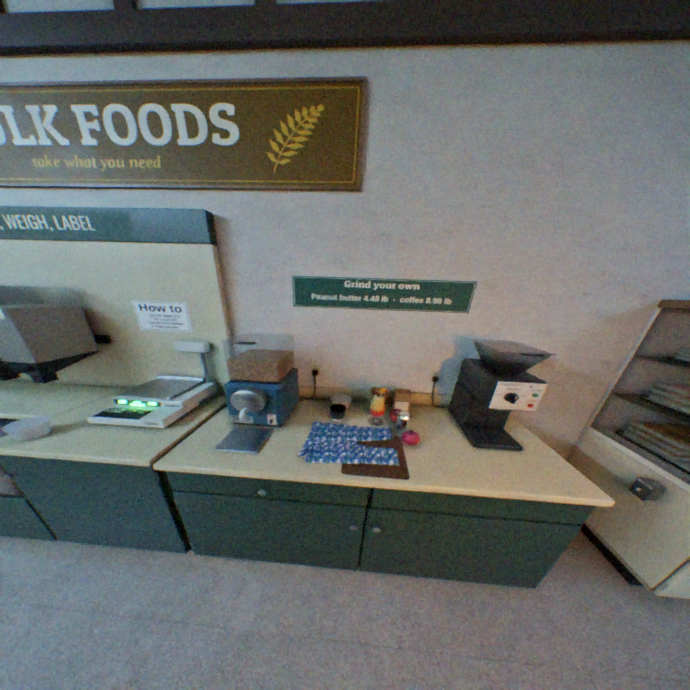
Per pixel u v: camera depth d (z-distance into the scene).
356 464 0.888
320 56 0.852
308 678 0.825
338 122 0.912
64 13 0.840
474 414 1.112
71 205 1.112
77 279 1.203
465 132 0.907
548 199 0.974
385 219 1.044
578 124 0.876
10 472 0.961
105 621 0.947
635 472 1.131
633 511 1.126
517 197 0.978
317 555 1.049
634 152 0.896
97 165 1.027
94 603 0.999
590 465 1.346
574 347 1.216
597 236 1.014
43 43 0.866
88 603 0.999
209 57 0.873
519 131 0.895
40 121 0.978
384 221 1.047
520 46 0.807
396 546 0.980
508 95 0.858
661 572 1.009
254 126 0.935
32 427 1.021
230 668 0.841
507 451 0.997
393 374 1.354
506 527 0.882
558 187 0.955
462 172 0.958
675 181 0.922
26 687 0.786
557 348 1.224
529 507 0.835
